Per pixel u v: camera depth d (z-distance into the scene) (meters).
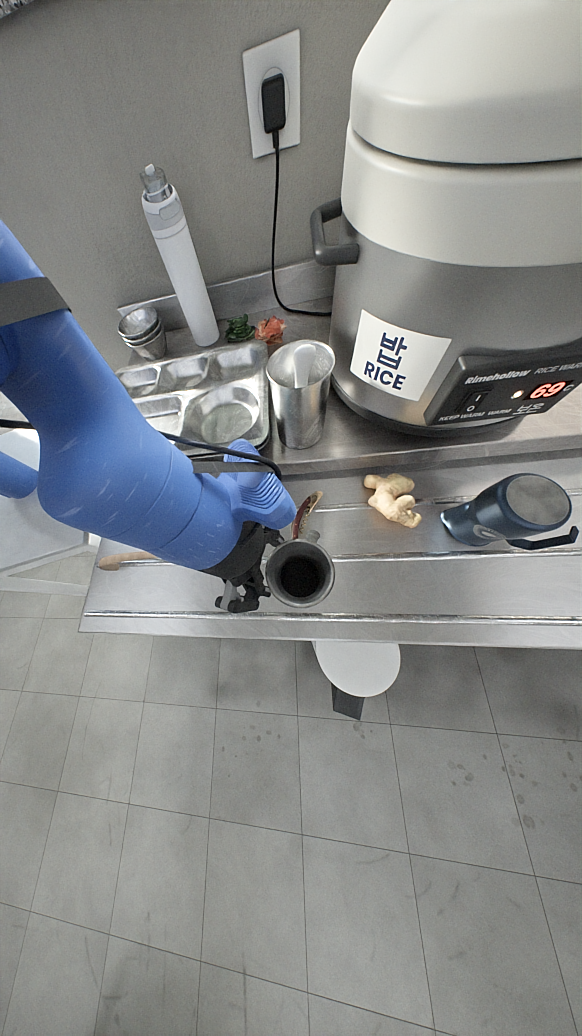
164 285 0.606
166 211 0.415
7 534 0.567
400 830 0.877
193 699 1.151
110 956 0.906
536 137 0.156
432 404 0.333
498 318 0.238
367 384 0.376
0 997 0.923
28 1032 0.878
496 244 0.198
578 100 0.142
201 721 1.114
